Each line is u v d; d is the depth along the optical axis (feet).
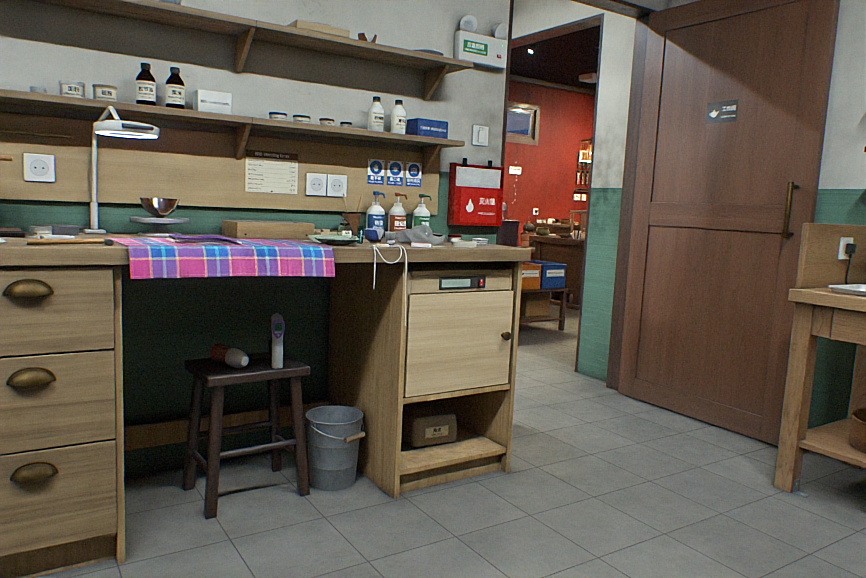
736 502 7.741
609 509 7.405
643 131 11.500
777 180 9.576
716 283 10.444
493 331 7.893
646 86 11.418
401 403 7.294
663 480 8.286
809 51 9.119
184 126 7.513
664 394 11.304
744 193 10.006
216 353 7.094
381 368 7.560
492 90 9.773
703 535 6.900
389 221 8.790
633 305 11.800
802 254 7.881
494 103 9.823
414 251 7.012
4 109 6.578
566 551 6.447
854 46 9.080
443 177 9.505
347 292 8.244
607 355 12.972
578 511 7.320
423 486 7.733
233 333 8.134
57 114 6.828
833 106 9.331
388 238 8.115
